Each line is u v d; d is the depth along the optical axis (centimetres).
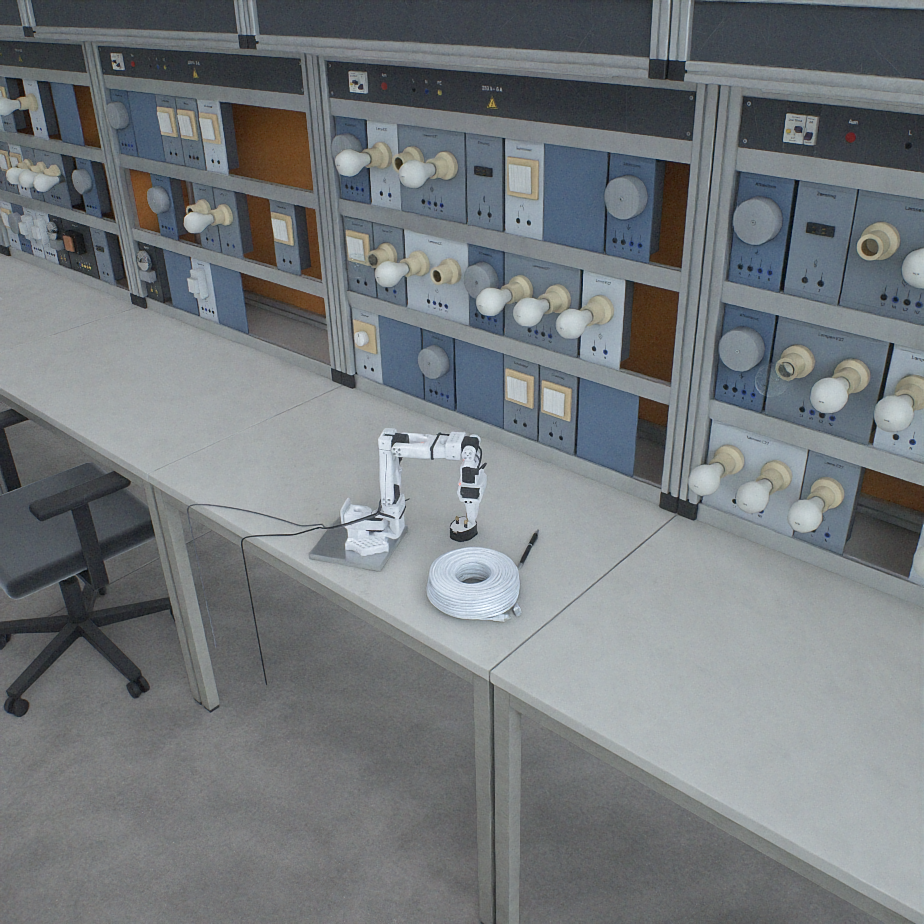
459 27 163.7
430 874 206.6
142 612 277.5
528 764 233.9
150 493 220.9
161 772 233.9
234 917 197.9
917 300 147.6
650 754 139.0
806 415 168.9
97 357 279.2
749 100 152.1
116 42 242.8
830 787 132.4
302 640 277.7
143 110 272.7
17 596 227.6
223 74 239.9
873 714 144.5
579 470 211.2
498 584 167.8
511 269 202.4
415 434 176.1
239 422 238.7
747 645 159.7
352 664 268.0
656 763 137.5
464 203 203.8
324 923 196.4
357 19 178.7
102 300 324.5
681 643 160.7
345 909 199.3
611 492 204.6
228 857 211.4
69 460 378.5
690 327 176.0
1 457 264.7
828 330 159.8
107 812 223.0
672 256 202.8
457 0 161.6
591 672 155.0
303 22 188.7
